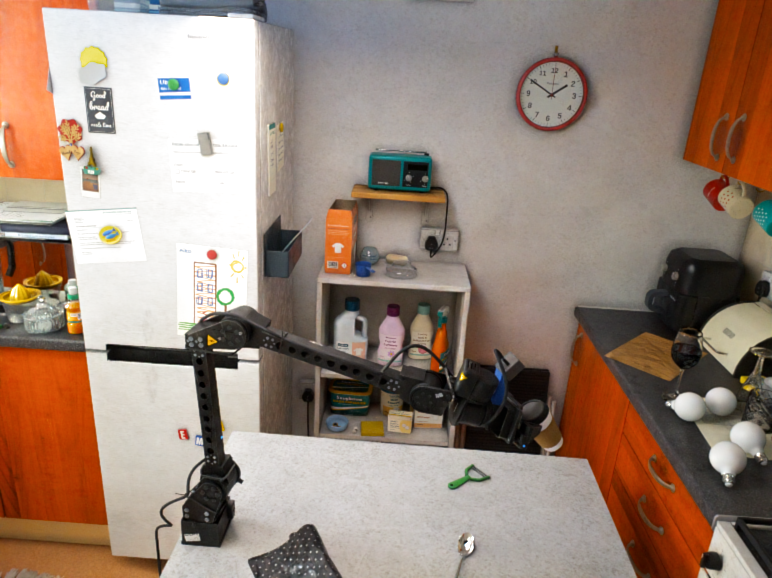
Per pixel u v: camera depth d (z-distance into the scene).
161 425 1.997
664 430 1.651
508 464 1.741
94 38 1.588
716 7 2.081
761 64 1.779
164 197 1.729
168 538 2.162
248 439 1.783
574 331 2.520
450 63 2.177
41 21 1.883
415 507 1.552
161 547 2.178
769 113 1.724
